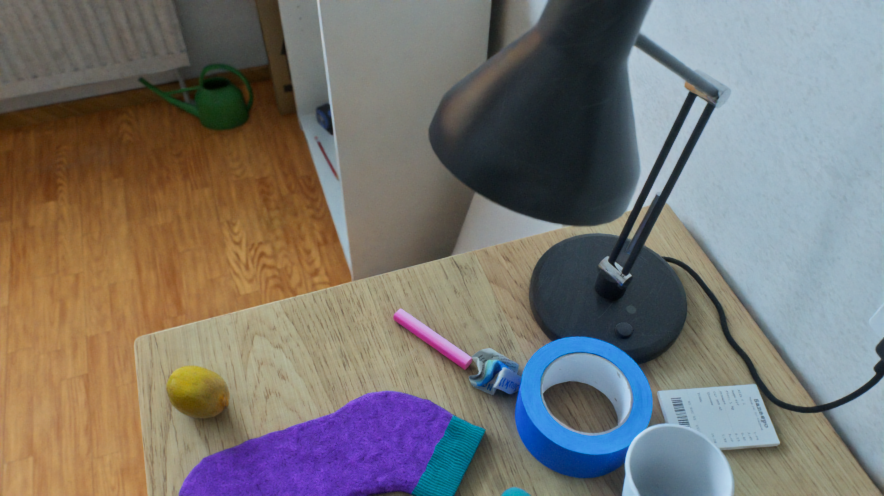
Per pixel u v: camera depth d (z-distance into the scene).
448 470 0.619
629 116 0.414
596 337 0.694
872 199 0.576
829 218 0.625
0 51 1.733
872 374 0.622
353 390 0.674
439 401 0.669
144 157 1.934
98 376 1.517
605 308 0.713
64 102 1.993
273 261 1.720
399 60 1.194
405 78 1.226
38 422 1.449
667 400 0.667
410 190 1.443
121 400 1.483
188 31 1.965
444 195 1.489
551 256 0.757
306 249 1.745
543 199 0.396
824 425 0.661
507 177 0.395
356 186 1.383
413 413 0.651
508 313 0.732
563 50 0.389
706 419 0.656
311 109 1.940
